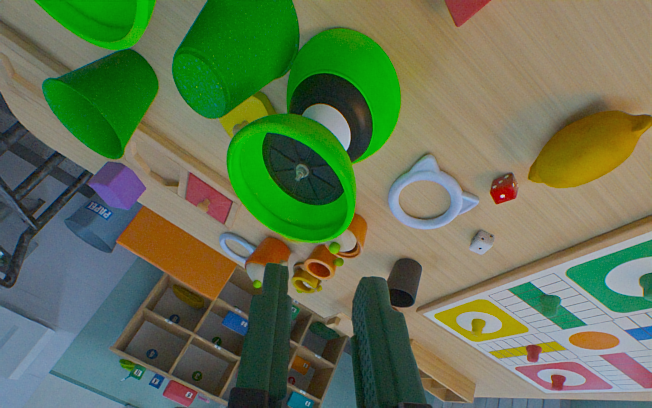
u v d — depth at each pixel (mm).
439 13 228
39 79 442
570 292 387
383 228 436
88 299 2033
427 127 298
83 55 384
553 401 1576
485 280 445
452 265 445
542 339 491
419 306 569
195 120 402
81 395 1918
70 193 1235
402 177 345
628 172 266
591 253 331
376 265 515
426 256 450
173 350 2150
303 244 545
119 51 343
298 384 2495
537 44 222
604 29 204
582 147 229
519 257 387
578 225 323
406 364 114
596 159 228
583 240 335
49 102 328
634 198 281
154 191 587
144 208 959
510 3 210
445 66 253
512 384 691
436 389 808
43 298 1932
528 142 276
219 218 545
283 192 307
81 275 2042
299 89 273
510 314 469
